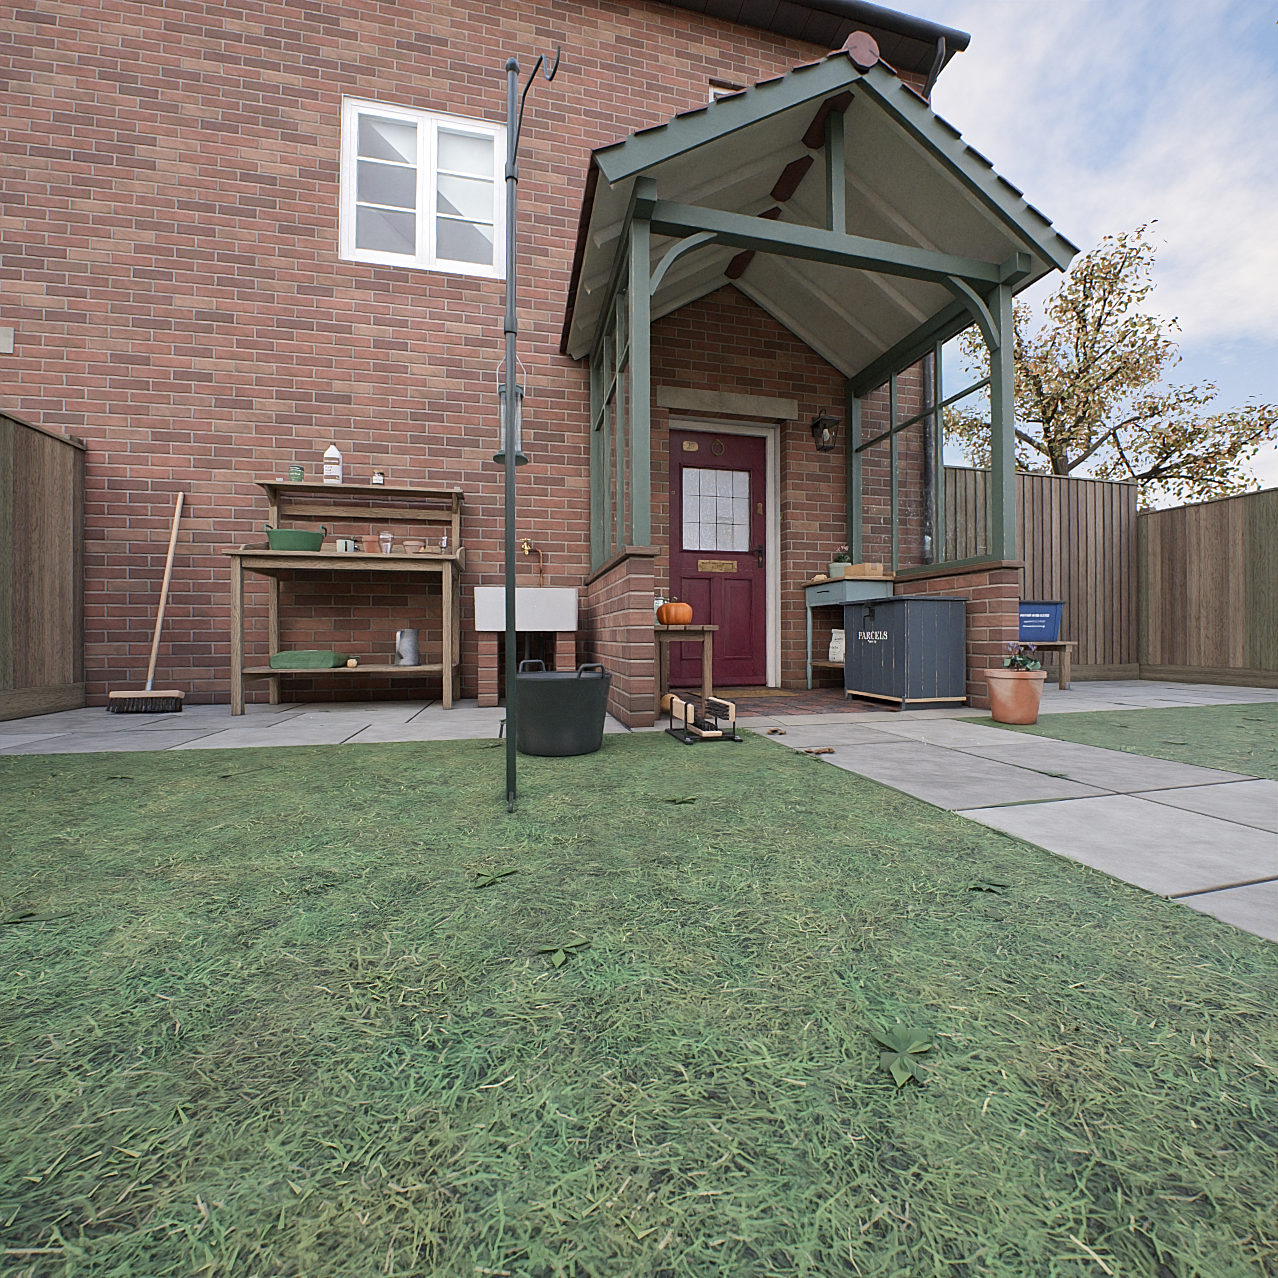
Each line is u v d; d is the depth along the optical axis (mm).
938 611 2949
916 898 832
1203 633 4432
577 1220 374
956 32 4062
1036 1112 456
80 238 3095
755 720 2580
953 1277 335
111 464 3142
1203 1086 475
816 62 2362
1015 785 1476
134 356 3164
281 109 3329
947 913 797
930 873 934
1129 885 875
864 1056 524
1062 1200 381
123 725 2486
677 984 639
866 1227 367
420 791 1438
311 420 3382
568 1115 460
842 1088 486
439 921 782
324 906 822
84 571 3114
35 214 3043
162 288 3194
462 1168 411
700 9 3914
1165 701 3289
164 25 3178
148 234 3174
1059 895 846
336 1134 439
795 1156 421
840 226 2628
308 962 678
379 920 783
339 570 3422
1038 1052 524
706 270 3715
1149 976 637
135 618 3173
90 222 3106
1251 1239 347
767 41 4060
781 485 4185
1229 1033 539
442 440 3556
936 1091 481
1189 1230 356
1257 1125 433
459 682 3497
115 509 3148
